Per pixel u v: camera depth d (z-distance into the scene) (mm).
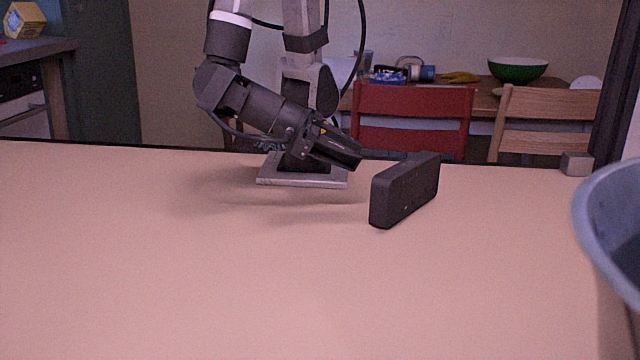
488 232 757
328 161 753
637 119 922
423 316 567
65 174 908
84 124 2333
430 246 711
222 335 527
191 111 2894
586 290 629
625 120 940
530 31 2636
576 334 552
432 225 771
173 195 840
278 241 709
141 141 2930
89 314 554
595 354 525
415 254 689
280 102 757
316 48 859
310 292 600
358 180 927
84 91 2314
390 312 571
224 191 862
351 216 789
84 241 696
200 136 2938
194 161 990
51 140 1083
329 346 516
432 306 584
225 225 748
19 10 1992
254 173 942
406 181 763
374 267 655
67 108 2247
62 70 2195
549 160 2840
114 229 728
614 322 208
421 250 700
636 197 302
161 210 788
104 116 2502
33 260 650
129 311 560
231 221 761
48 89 2245
